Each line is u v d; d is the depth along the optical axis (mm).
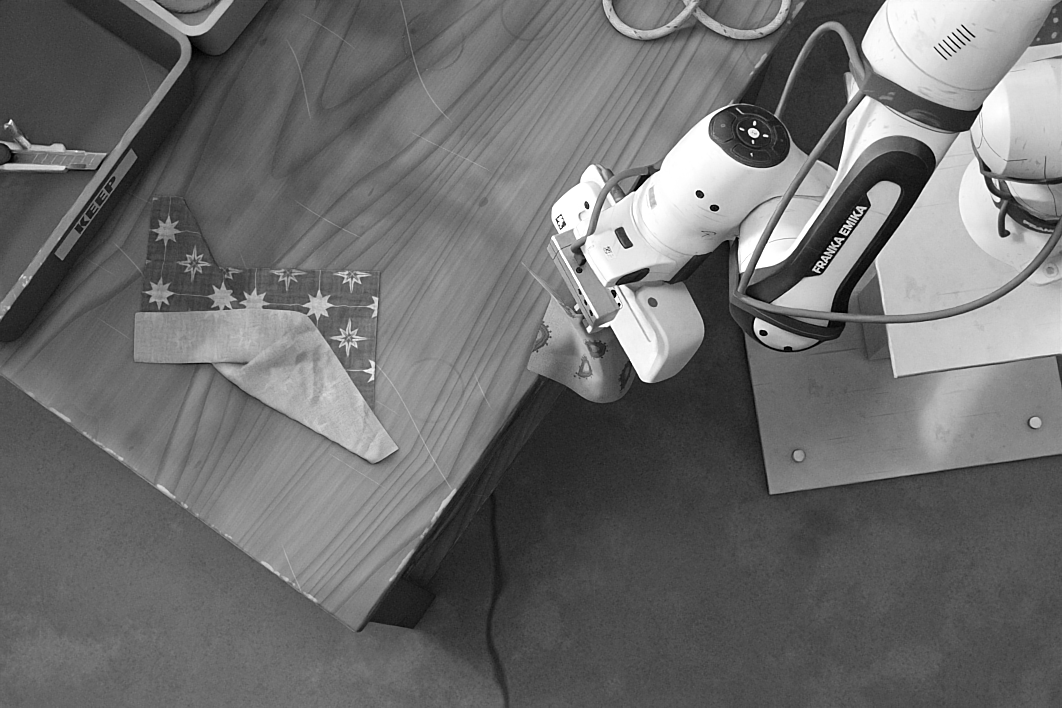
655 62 2039
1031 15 1433
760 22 2044
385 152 2029
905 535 2813
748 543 2815
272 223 2019
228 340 1991
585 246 1718
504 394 1987
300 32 2050
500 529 2824
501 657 2795
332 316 2001
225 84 2043
